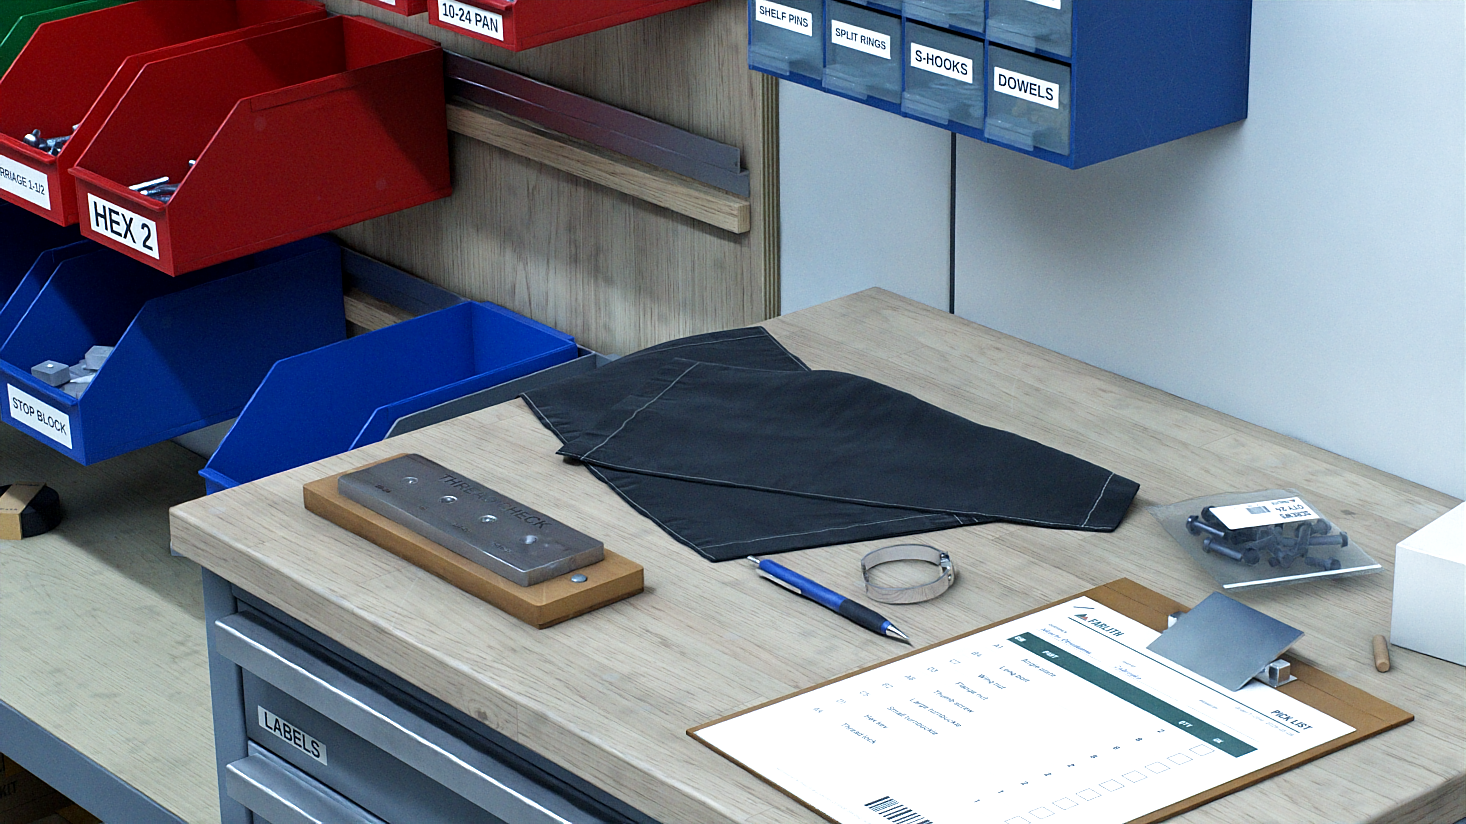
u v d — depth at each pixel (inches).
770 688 75.89
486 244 113.38
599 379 92.85
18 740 112.72
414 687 80.40
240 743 87.56
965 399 91.48
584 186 108.45
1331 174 85.88
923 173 97.40
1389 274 85.26
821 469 86.78
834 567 81.74
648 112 105.01
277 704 85.76
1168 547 82.52
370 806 83.51
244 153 107.61
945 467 86.54
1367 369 86.60
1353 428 87.46
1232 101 86.92
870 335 96.00
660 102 104.44
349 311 119.88
